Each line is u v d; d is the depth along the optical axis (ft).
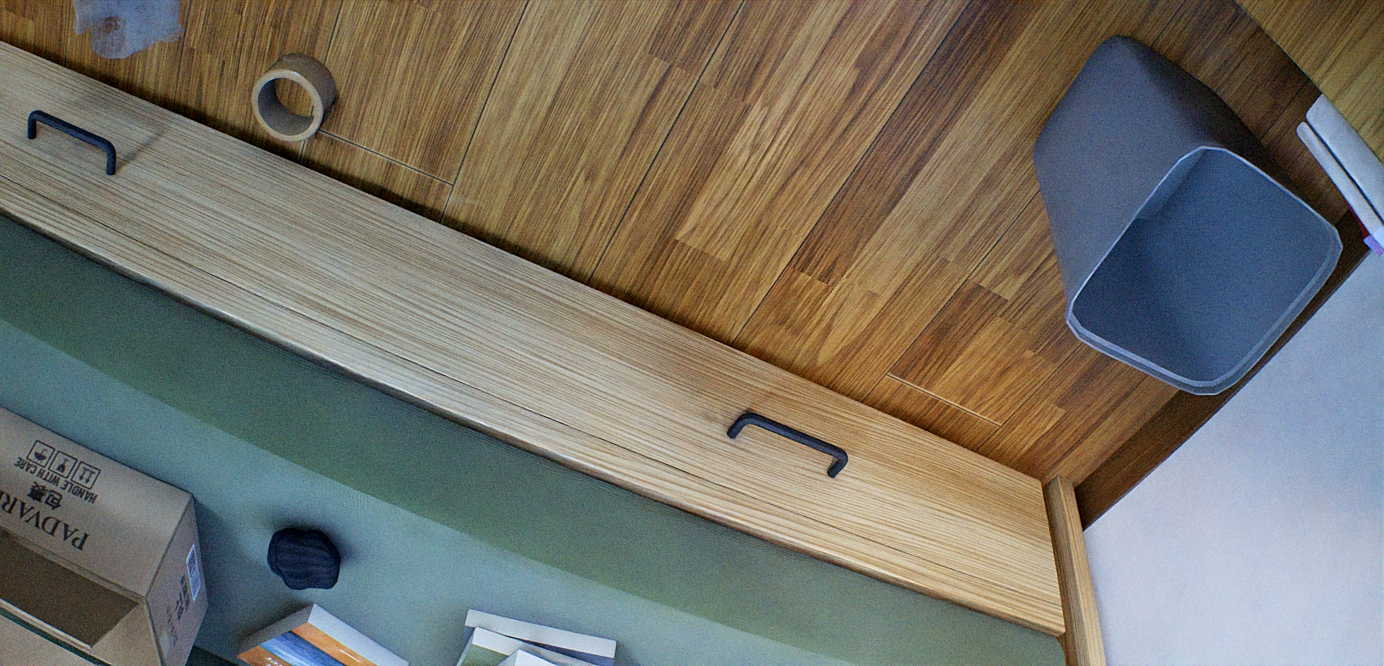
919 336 3.797
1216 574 3.225
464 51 3.120
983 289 3.606
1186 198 3.101
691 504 3.159
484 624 2.900
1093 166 2.632
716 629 2.898
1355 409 2.804
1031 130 3.117
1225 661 2.979
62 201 2.687
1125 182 2.412
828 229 3.495
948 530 3.645
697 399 3.504
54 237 2.611
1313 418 3.010
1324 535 2.751
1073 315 2.585
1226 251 2.821
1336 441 2.852
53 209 2.647
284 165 3.320
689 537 3.034
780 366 3.976
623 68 3.127
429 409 2.965
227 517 2.770
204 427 2.504
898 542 3.473
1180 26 2.752
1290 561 2.869
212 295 2.784
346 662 3.168
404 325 3.097
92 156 2.877
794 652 2.962
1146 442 3.938
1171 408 3.852
